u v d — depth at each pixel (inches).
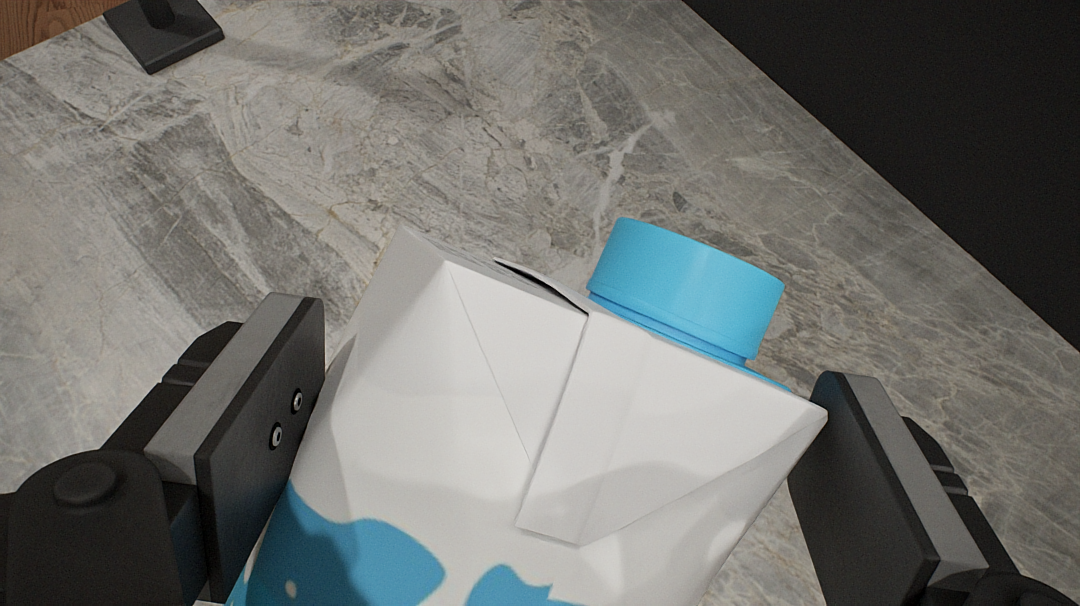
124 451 2.88
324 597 3.71
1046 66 16.71
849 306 20.08
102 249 18.40
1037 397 19.56
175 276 18.32
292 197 19.59
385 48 22.01
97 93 20.27
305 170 19.98
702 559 3.88
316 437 3.92
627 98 22.23
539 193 20.49
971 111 18.71
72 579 2.37
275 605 3.85
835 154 22.22
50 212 18.66
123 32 20.63
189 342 17.67
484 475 3.47
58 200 18.82
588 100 22.03
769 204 21.19
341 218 19.49
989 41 17.37
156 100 20.38
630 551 3.72
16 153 19.24
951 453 18.63
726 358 4.53
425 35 22.38
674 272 4.39
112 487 2.66
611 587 3.70
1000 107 18.07
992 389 19.51
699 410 3.77
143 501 2.68
